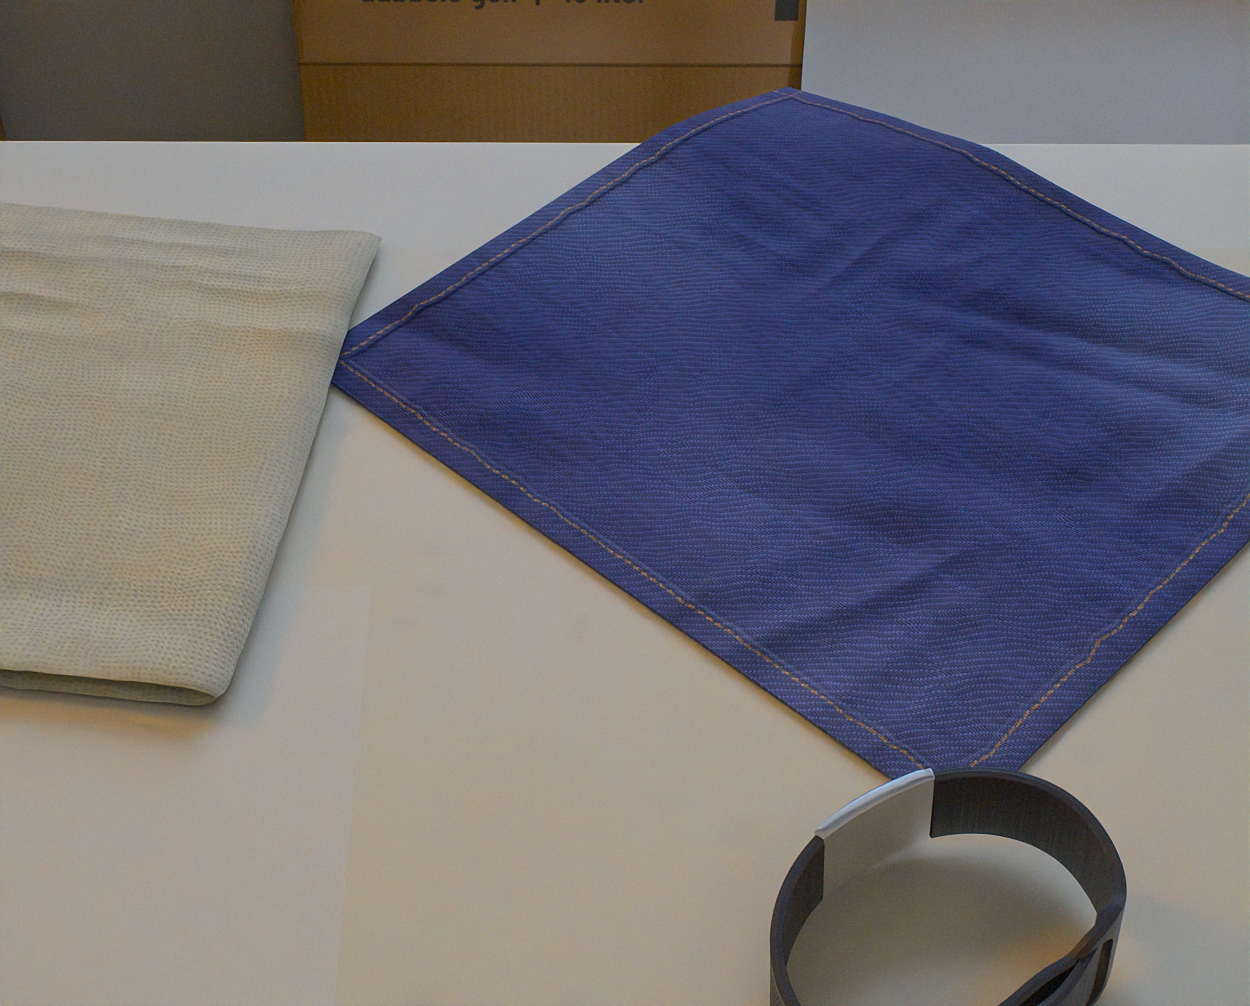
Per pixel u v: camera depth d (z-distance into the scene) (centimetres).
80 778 46.0
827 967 43.1
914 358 55.7
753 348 55.8
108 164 61.1
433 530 51.3
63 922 43.5
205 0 173.8
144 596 49.0
